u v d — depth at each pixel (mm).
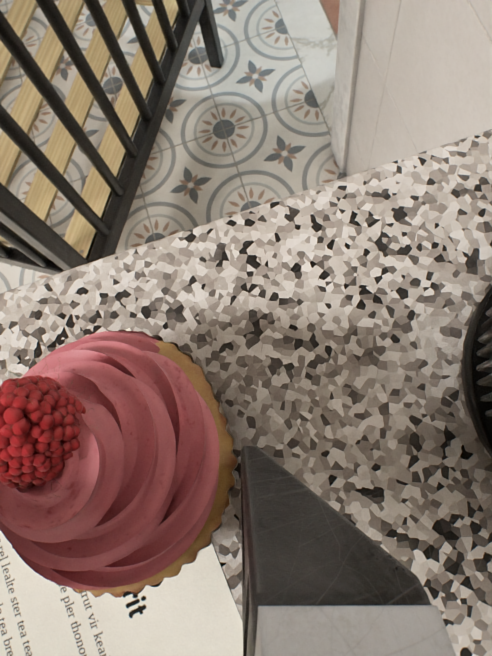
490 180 170
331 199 176
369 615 64
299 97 1228
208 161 1214
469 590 141
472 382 148
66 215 1226
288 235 174
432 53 583
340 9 808
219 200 1185
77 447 96
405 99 701
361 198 174
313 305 167
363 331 163
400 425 155
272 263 172
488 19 459
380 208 173
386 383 158
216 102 1253
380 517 149
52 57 1056
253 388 163
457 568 143
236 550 151
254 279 172
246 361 165
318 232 173
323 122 1203
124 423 106
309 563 84
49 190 975
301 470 155
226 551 152
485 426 144
